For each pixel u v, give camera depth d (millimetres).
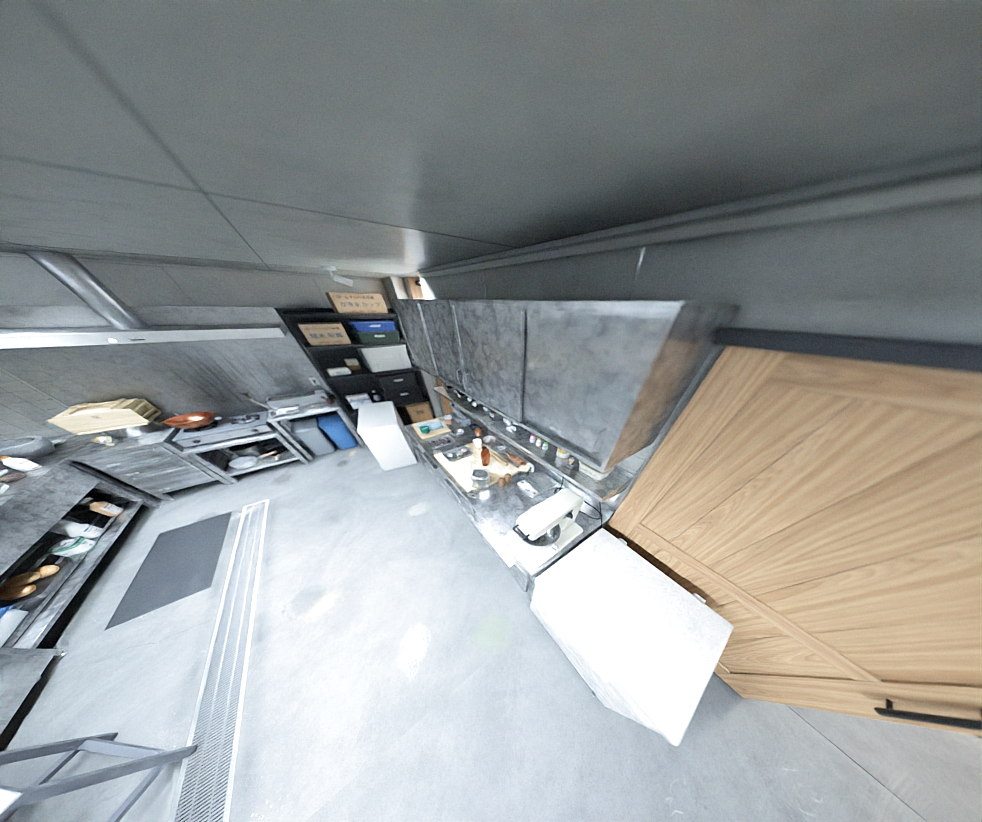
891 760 1015
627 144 331
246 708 1102
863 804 923
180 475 2111
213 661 1245
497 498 1440
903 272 403
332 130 319
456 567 1708
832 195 420
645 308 445
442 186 467
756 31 192
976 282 364
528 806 903
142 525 1957
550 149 346
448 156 369
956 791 952
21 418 1792
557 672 1233
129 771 824
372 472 2622
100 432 2012
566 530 1215
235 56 223
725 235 537
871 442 493
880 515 532
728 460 720
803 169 380
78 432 1778
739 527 790
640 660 766
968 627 509
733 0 173
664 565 1163
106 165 421
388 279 2389
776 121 284
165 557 1720
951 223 359
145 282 1751
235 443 2194
